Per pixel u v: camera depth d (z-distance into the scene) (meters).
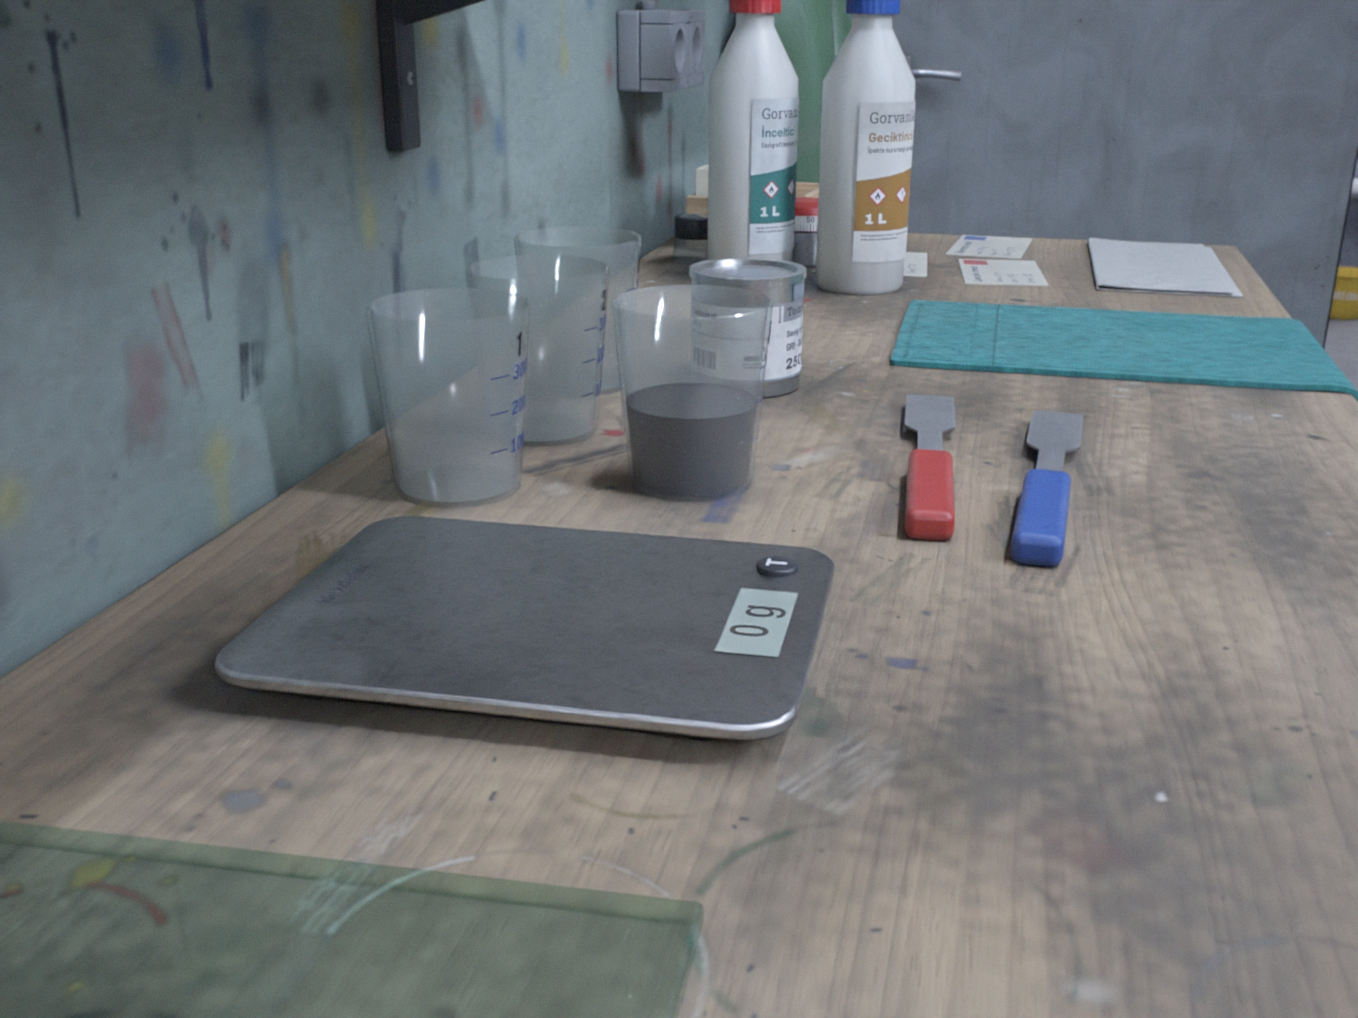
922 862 0.427
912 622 0.590
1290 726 0.507
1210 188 2.541
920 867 0.425
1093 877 0.420
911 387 0.943
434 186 0.925
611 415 0.879
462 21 0.948
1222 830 0.444
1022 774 0.475
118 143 0.601
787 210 1.259
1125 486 0.755
